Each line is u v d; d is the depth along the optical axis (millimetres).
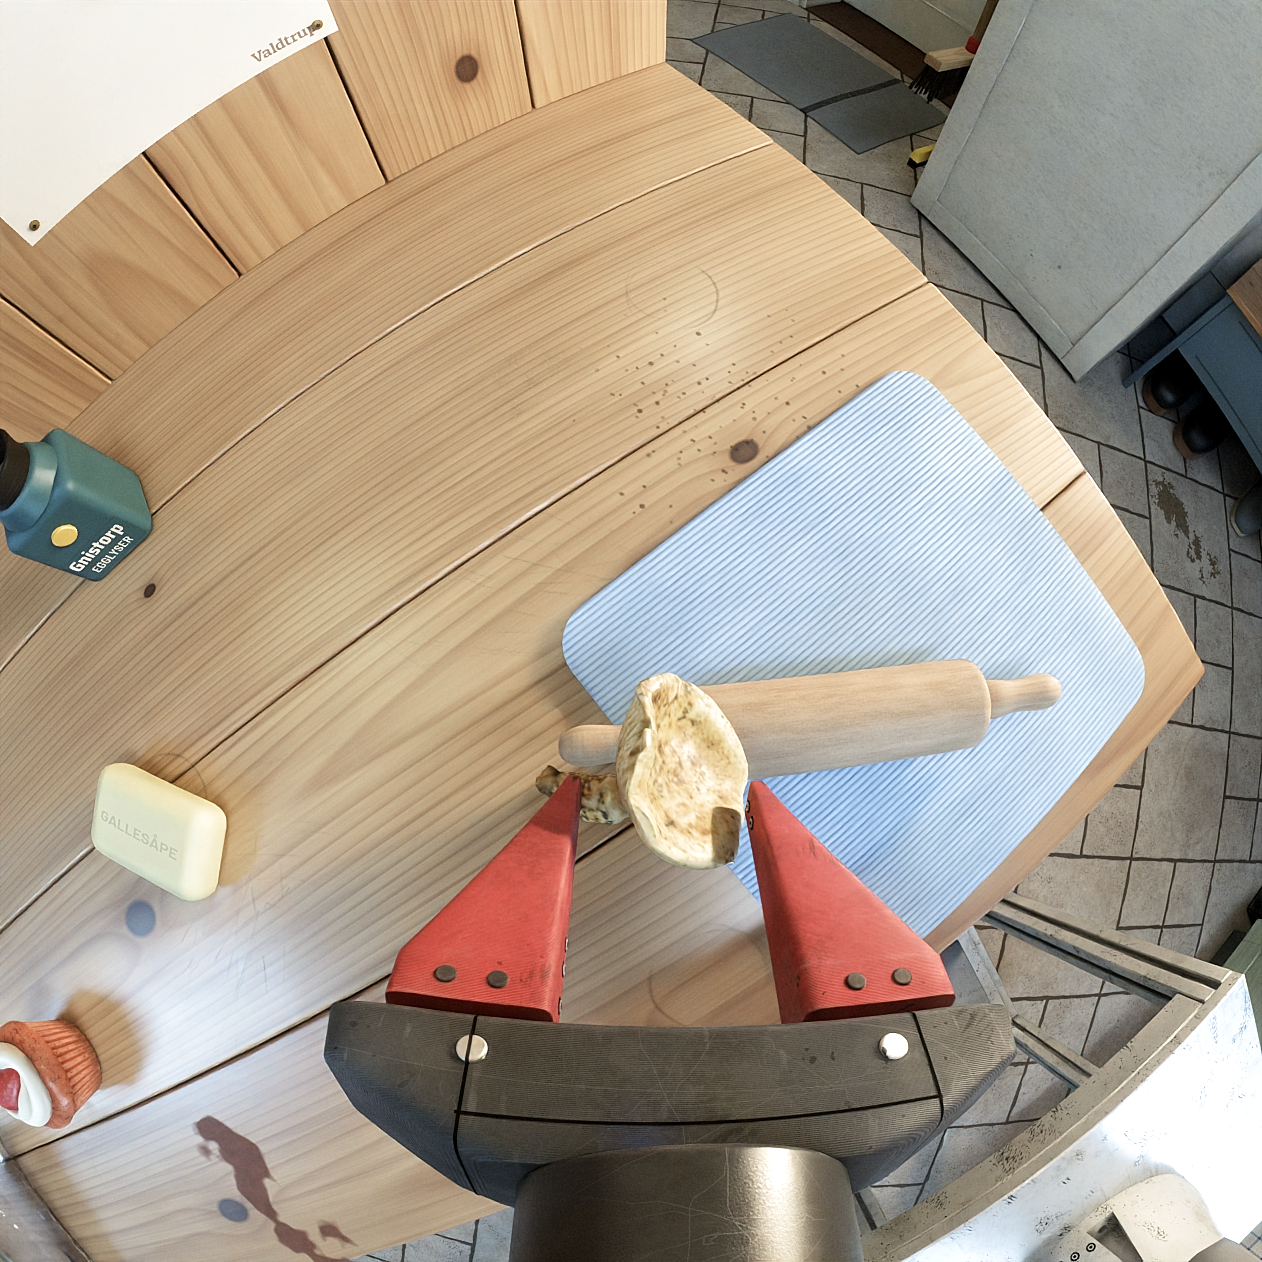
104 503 275
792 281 339
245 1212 251
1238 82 449
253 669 308
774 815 178
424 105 319
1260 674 1122
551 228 349
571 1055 99
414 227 353
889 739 254
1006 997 913
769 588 306
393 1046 97
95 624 315
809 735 253
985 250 1224
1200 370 1010
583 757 267
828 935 133
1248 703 1112
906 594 304
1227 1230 263
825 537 309
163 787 278
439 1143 84
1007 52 781
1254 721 1104
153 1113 263
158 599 317
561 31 314
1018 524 308
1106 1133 307
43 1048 228
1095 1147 306
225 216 303
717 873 287
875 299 336
